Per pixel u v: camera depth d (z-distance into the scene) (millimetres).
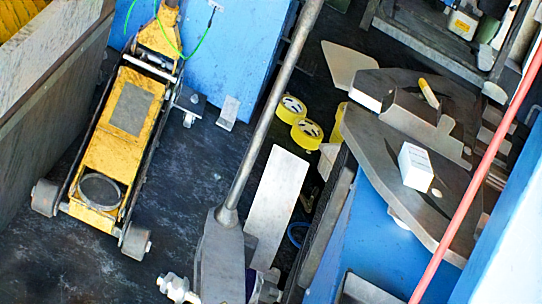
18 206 2068
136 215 2260
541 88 2644
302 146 2859
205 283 1707
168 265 2166
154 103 2375
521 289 1089
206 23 2684
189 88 2653
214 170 2557
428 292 1370
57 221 2116
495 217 1134
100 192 2133
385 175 1389
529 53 4295
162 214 2307
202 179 2499
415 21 4026
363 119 1502
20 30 1554
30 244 2018
